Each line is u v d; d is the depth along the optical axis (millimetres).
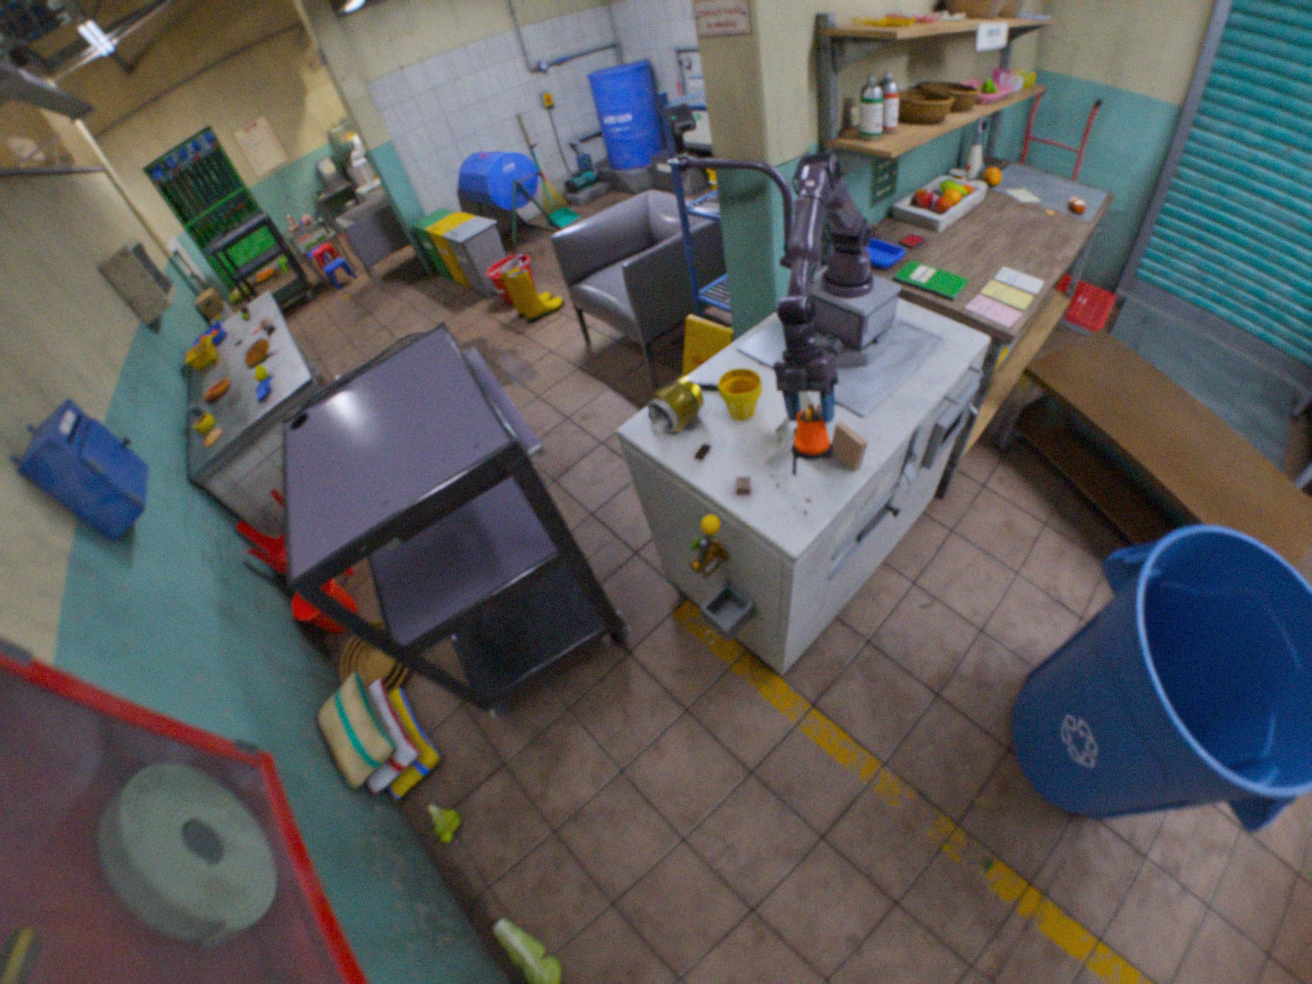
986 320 1273
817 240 748
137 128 3845
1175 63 1374
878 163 1499
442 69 3178
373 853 1223
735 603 1381
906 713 1486
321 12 2331
